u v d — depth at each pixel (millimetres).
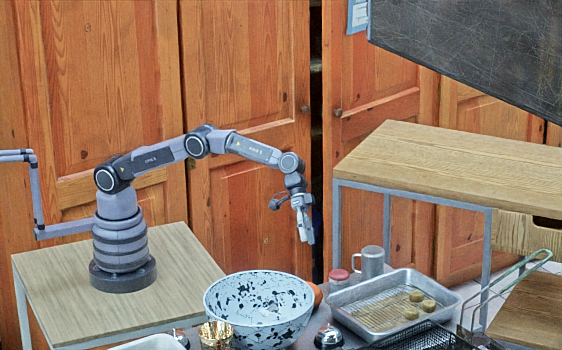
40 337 4450
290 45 4497
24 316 3982
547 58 2135
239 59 4393
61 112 4080
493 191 4091
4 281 4668
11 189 4317
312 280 5080
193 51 4273
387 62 4722
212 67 4348
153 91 4253
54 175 4138
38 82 3989
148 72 4212
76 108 4102
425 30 2406
